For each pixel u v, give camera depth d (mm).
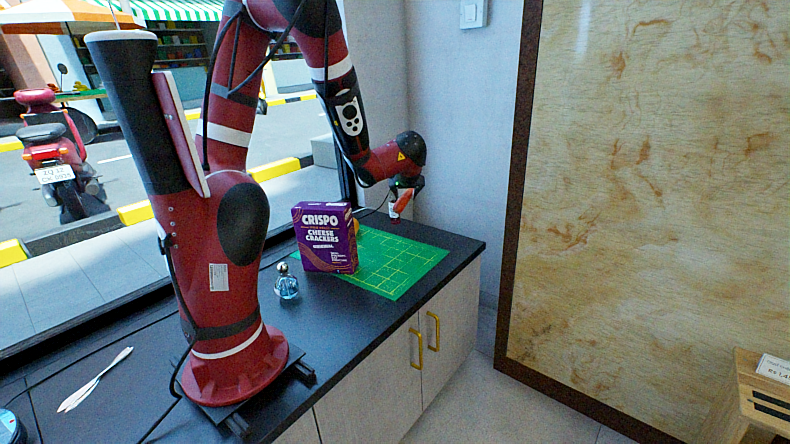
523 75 900
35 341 827
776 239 710
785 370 690
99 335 884
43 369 794
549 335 1151
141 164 511
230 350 644
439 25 1333
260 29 704
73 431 649
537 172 974
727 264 777
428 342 1051
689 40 683
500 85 1271
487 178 1447
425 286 973
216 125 707
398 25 1402
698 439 880
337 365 744
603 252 940
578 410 1191
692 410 946
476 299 1266
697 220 782
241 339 650
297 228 1009
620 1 727
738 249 755
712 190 746
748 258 750
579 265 996
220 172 646
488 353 1450
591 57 795
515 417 1193
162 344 839
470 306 1238
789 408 647
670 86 727
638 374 1005
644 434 1066
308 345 803
